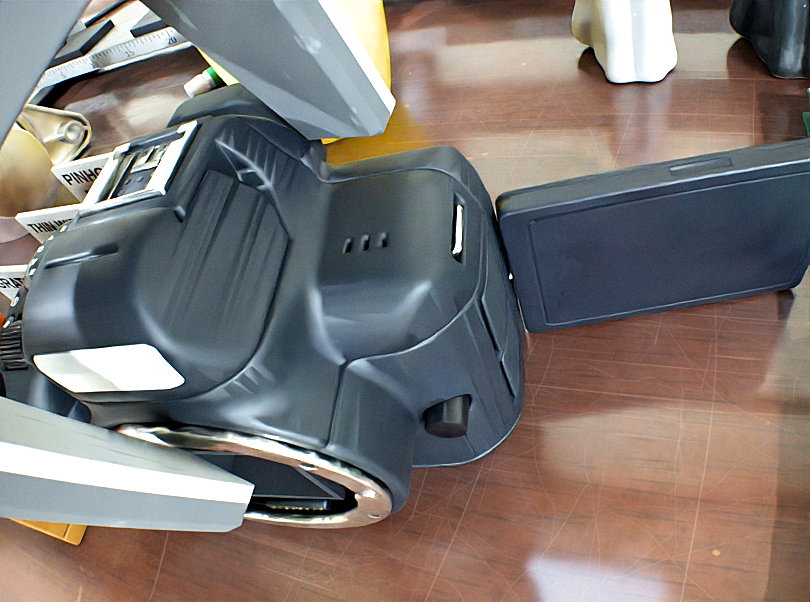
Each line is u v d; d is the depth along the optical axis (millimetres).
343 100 96
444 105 248
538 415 152
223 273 87
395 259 96
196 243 85
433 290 94
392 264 95
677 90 210
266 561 150
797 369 134
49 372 87
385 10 329
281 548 151
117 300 76
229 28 84
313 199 107
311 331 99
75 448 62
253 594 145
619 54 212
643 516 128
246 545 154
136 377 83
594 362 155
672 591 116
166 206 86
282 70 92
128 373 82
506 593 127
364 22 214
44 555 172
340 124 105
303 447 95
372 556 142
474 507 142
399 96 263
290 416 94
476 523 140
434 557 138
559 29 260
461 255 103
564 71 238
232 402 89
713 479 127
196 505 78
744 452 128
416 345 102
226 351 83
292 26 80
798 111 185
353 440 99
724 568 114
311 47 84
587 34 232
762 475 123
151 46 389
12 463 51
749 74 204
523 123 224
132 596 154
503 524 137
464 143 228
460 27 288
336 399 100
